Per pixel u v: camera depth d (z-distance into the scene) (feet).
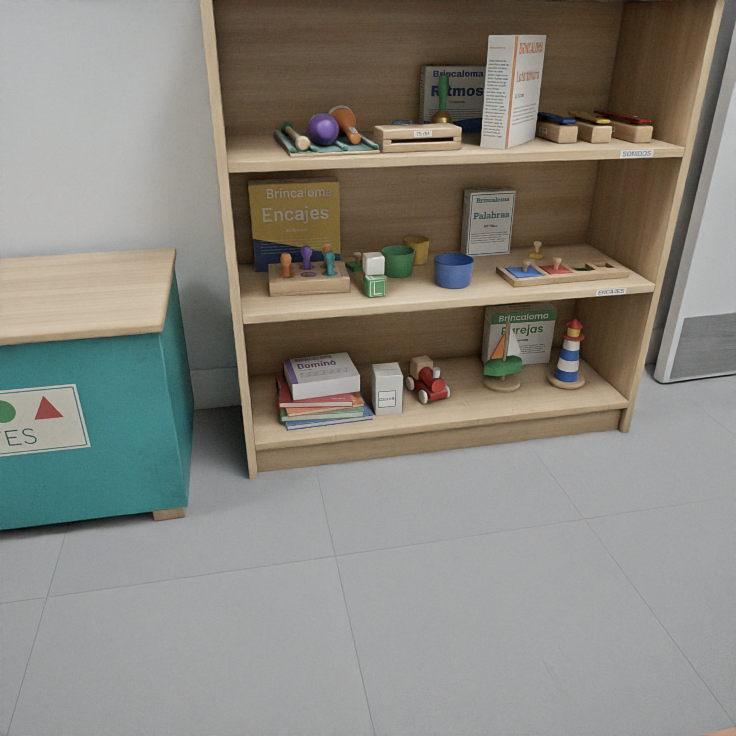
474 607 3.559
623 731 2.926
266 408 4.832
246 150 3.876
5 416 3.597
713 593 3.643
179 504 4.114
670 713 3.002
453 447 4.876
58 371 3.541
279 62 4.256
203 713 3.001
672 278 5.772
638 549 3.953
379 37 4.308
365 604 3.576
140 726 2.942
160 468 3.961
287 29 4.175
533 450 4.873
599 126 4.109
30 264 4.328
